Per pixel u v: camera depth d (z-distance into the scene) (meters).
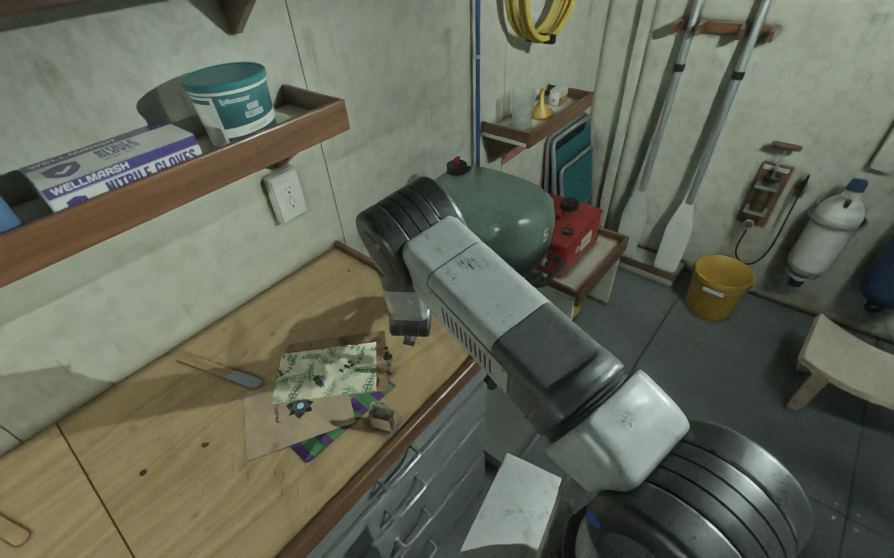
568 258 1.895
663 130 2.131
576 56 2.025
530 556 0.661
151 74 0.813
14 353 0.825
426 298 0.457
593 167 2.445
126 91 0.795
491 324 0.384
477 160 1.687
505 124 1.722
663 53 2.032
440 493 1.266
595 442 0.318
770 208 2.079
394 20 1.177
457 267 0.420
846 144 1.791
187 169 0.725
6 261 0.595
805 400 1.794
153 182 0.694
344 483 0.791
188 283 1.031
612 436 0.317
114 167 0.689
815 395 1.898
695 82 2.013
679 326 2.236
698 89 2.020
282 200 1.100
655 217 2.489
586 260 2.013
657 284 2.476
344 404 0.910
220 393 0.956
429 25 1.277
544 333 0.374
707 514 0.286
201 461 0.840
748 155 2.034
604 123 2.387
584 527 0.413
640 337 2.198
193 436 0.881
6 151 0.707
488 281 0.408
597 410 0.327
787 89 1.817
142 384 0.988
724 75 1.929
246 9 0.813
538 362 0.360
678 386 1.974
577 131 2.321
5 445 0.875
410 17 1.214
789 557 0.291
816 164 1.889
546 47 1.801
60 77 0.720
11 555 0.735
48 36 0.691
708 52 1.921
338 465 0.816
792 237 2.099
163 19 0.794
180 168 0.716
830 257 1.881
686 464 0.315
